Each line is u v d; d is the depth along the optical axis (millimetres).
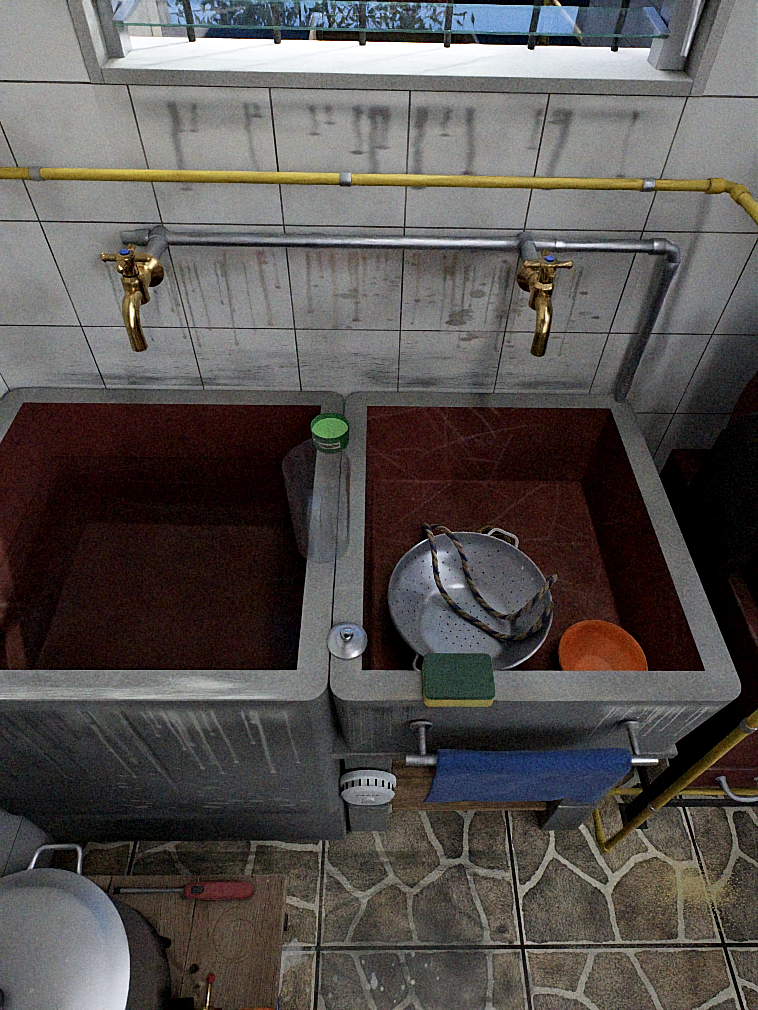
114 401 1265
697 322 1197
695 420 1385
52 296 1145
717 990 1356
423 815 1571
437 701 851
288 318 1183
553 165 982
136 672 889
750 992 1355
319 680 887
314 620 950
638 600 1127
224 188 1004
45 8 829
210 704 875
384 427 1314
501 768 894
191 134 945
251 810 1261
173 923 1164
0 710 884
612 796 1610
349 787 1200
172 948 1140
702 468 1125
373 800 1212
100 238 1064
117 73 881
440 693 845
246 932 1158
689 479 1268
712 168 988
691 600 987
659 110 926
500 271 1114
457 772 896
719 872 1503
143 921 1009
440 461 1385
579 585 1251
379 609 1206
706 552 1109
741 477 1005
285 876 1217
